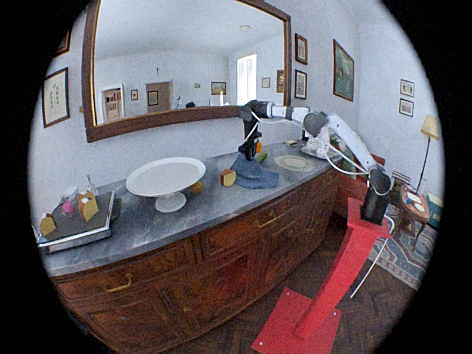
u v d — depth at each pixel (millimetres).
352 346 558
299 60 1202
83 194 398
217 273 642
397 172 1958
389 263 1051
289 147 1242
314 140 1102
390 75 1765
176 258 495
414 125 1584
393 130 2017
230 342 770
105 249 340
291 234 922
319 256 1380
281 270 1055
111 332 387
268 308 991
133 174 530
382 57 1775
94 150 609
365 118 2505
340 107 1975
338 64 1665
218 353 697
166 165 628
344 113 2121
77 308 281
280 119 1299
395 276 890
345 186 1519
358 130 2706
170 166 618
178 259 501
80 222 348
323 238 1465
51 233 262
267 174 756
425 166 1482
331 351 592
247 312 973
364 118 2525
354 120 2530
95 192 574
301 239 1086
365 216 408
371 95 2258
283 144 1321
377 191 357
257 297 994
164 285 501
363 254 415
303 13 1090
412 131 1649
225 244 612
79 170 575
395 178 1933
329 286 533
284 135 1385
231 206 562
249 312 972
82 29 354
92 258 299
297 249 1102
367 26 1757
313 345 668
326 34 1369
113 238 383
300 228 994
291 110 489
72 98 458
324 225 1345
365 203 412
